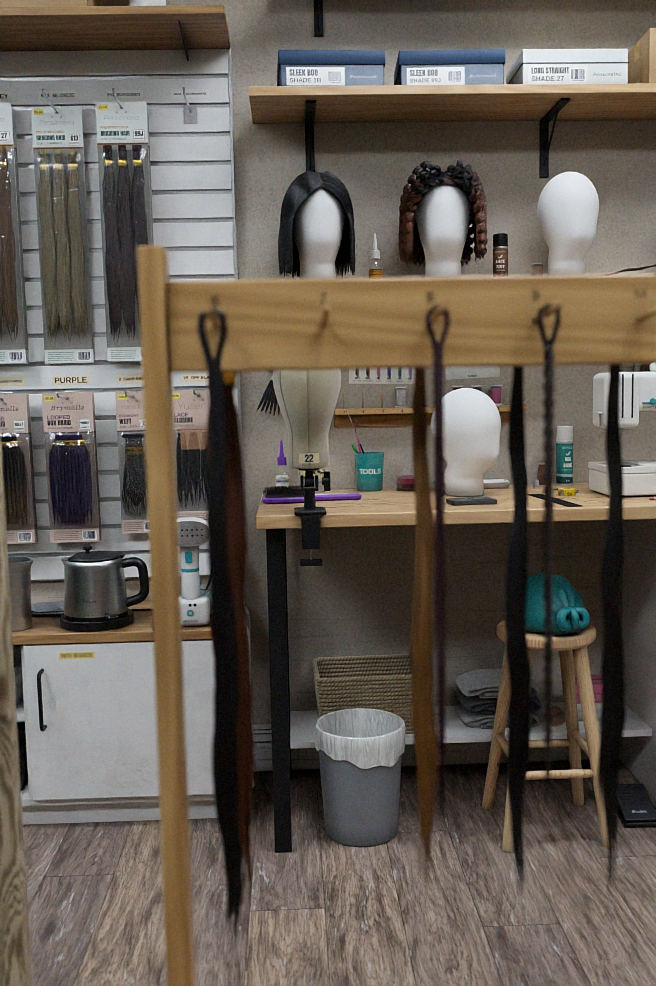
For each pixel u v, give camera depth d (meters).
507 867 2.167
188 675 2.362
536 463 2.693
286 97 2.342
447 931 1.916
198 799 2.413
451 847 2.268
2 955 1.203
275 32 2.550
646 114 2.551
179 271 2.583
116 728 2.368
